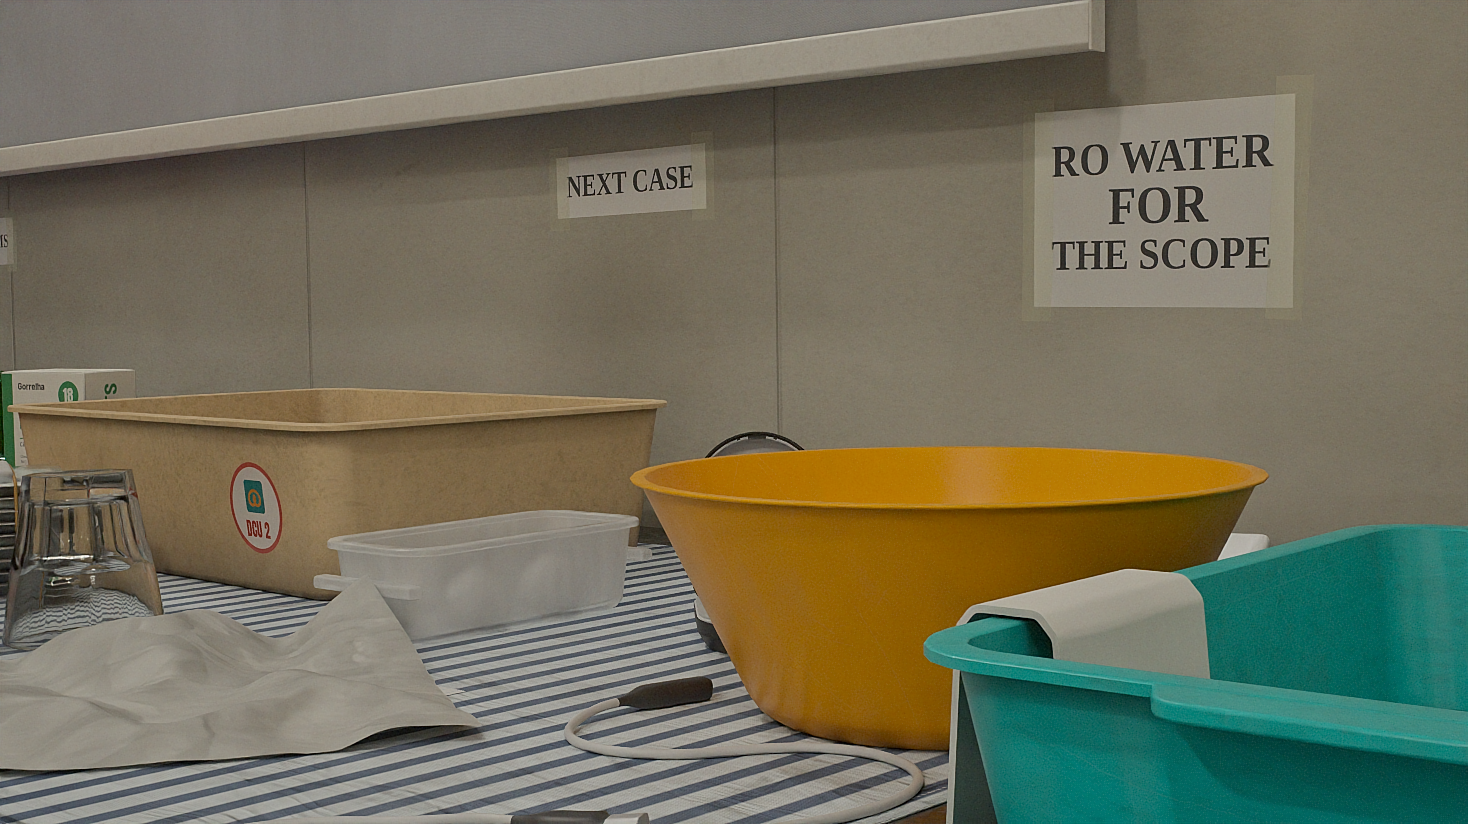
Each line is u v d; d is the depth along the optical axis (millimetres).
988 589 704
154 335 2021
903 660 724
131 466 1278
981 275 1295
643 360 1521
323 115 1682
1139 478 890
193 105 1835
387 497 1154
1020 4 1190
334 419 1584
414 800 688
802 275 1403
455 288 1675
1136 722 482
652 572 1255
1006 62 1271
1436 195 1079
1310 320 1135
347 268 1781
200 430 1208
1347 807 449
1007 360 1284
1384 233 1101
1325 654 706
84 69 1972
